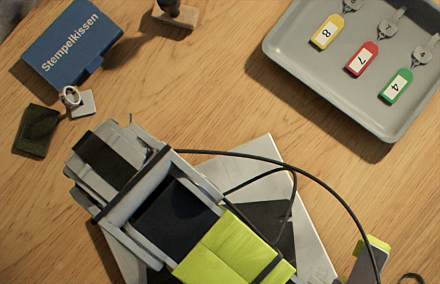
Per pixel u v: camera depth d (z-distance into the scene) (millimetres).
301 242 997
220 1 1033
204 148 1019
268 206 992
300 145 1019
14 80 1026
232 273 646
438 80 1002
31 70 1027
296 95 1024
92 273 1006
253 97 1024
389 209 1012
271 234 989
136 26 1031
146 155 648
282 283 663
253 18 1032
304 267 995
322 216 1012
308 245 997
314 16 1029
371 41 1022
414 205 1013
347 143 1019
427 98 1001
